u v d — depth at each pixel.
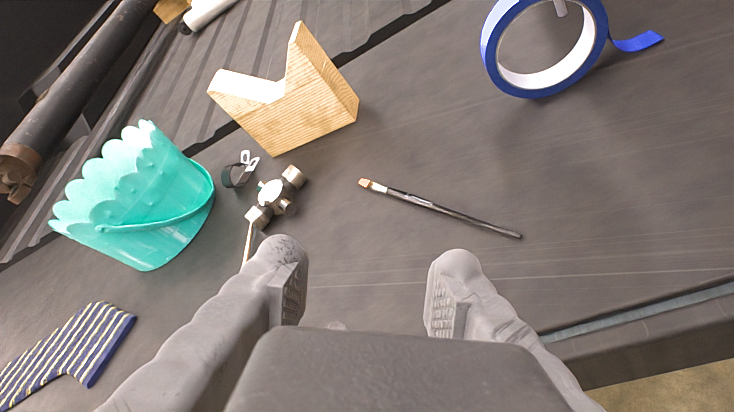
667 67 0.358
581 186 0.338
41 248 0.980
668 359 0.273
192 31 1.413
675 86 0.344
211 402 0.105
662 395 0.984
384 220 0.434
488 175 0.395
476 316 0.145
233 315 0.128
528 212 0.350
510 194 0.370
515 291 0.317
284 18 0.993
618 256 0.292
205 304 0.133
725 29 0.349
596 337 0.271
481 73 0.487
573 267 0.305
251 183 0.627
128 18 1.462
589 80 0.396
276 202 0.525
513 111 0.425
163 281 0.601
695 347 0.263
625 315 0.277
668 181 0.303
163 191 0.584
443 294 0.163
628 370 0.284
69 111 1.136
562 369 0.113
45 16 1.748
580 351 0.272
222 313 0.129
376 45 0.712
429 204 0.403
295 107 0.562
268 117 0.578
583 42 0.389
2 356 0.749
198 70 1.136
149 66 1.505
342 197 0.493
